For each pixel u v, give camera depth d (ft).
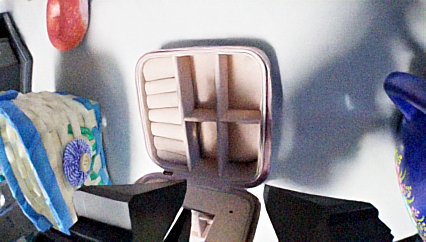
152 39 0.514
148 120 0.523
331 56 0.375
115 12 0.525
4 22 0.789
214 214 0.413
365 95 0.370
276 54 0.420
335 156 0.444
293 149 0.481
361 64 0.352
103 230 0.215
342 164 0.442
